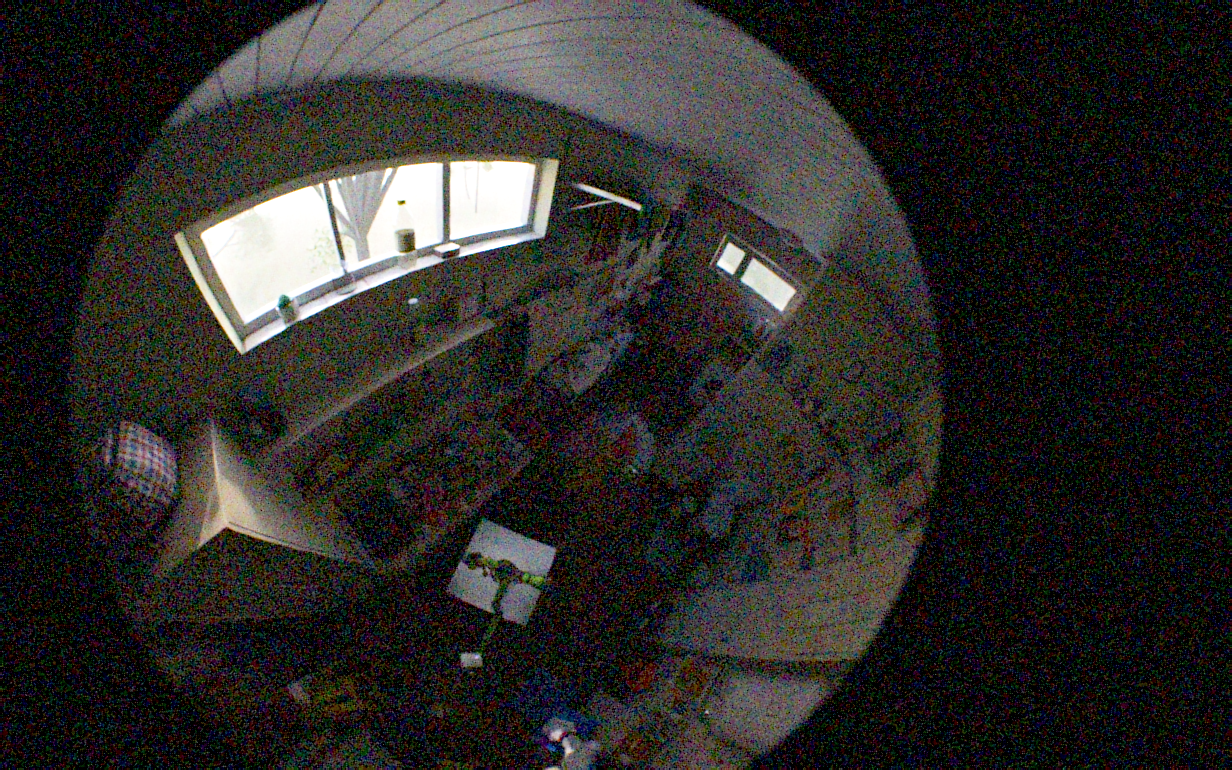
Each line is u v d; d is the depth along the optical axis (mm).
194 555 288
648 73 178
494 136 647
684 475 2336
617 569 2091
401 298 904
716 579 1769
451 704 1244
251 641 996
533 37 149
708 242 2502
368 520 1367
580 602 1897
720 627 1050
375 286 790
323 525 961
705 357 3395
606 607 1865
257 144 254
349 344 860
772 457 1706
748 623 870
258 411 613
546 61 227
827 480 1159
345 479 1053
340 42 104
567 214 1200
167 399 383
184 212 218
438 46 177
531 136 721
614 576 2048
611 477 2689
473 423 1920
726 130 257
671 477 2493
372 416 1194
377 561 1268
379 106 376
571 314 2071
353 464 1044
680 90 191
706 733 486
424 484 1550
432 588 1879
